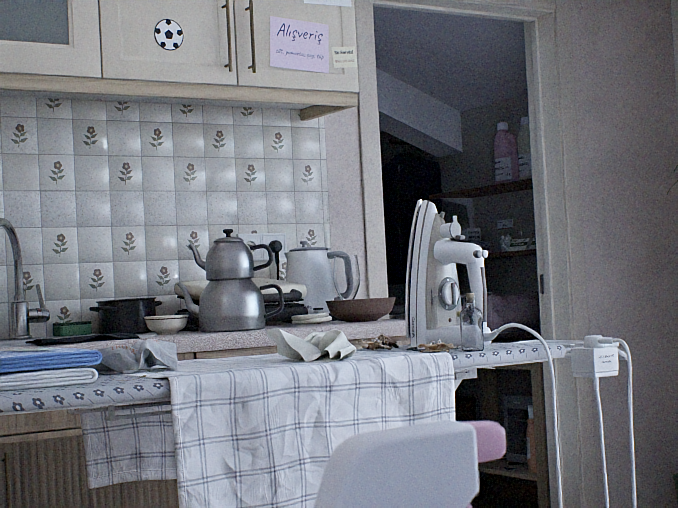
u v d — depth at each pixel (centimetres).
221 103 341.9
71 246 320.0
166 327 284.5
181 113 339.6
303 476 176.8
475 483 47.3
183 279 337.2
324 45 329.7
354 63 334.8
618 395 427.5
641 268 437.3
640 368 434.2
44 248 315.9
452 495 46.9
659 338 440.4
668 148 448.4
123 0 298.6
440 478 46.7
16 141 313.4
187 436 167.9
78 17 291.6
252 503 172.4
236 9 315.5
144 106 333.6
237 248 286.4
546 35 422.6
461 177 567.9
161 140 335.8
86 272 321.8
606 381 424.7
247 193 349.7
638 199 438.3
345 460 45.8
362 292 370.4
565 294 417.9
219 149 345.6
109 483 204.4
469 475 47.2
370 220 371.6
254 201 350.9
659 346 440.2
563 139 417.9
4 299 309.5
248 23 317.2
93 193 324.1
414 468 46.3
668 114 449.4
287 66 322.9
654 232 441.9
